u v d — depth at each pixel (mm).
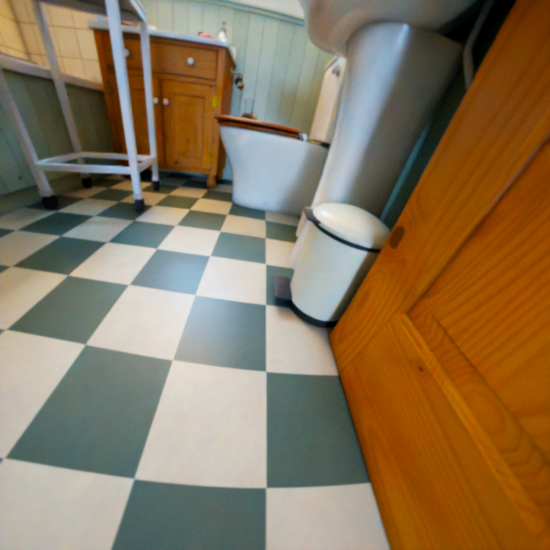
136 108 997
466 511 151
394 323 292
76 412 282
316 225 428
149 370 366
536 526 110
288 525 230
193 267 640
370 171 490
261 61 1098
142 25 670
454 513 160
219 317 506
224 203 1138
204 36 815
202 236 801
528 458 125
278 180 1023
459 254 207
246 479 265
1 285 432
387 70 346
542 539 106
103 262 578
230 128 853
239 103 1253
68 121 817
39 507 195
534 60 132
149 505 222
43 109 729
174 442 285
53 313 409
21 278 463
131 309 468
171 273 599
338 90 716
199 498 238
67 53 1025
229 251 748
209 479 257
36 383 297
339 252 404
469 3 231
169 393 342
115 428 280
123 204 931
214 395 357
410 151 454
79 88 867
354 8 290
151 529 205
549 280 127
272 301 586
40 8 575
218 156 1205
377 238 376
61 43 992
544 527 107
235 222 955
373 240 373
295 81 1165
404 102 380
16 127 571
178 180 1391
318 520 237
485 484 143
